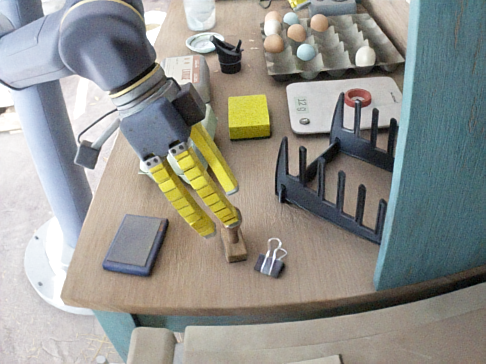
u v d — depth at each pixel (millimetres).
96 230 562
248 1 1445
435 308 390
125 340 505
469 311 373
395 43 1040
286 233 547
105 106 2480
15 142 2141
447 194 385
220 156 515
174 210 602
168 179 425
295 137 752
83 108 2466
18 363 954
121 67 422
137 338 396
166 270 496
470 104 351
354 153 673
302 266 490
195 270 495
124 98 430
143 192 641
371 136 637
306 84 886
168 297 454
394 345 355
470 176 379
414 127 357
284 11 1336
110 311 449
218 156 510
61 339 1059
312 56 966
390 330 376
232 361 363
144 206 611
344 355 356
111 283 472
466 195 387
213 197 427
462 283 480
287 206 596
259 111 783
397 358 338
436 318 376
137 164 707
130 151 741
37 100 1129
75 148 1255
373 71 947
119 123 456
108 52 420
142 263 491
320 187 546
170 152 423
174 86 457
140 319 503
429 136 361
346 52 955
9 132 2230
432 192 383
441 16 325
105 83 427
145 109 422
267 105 857
